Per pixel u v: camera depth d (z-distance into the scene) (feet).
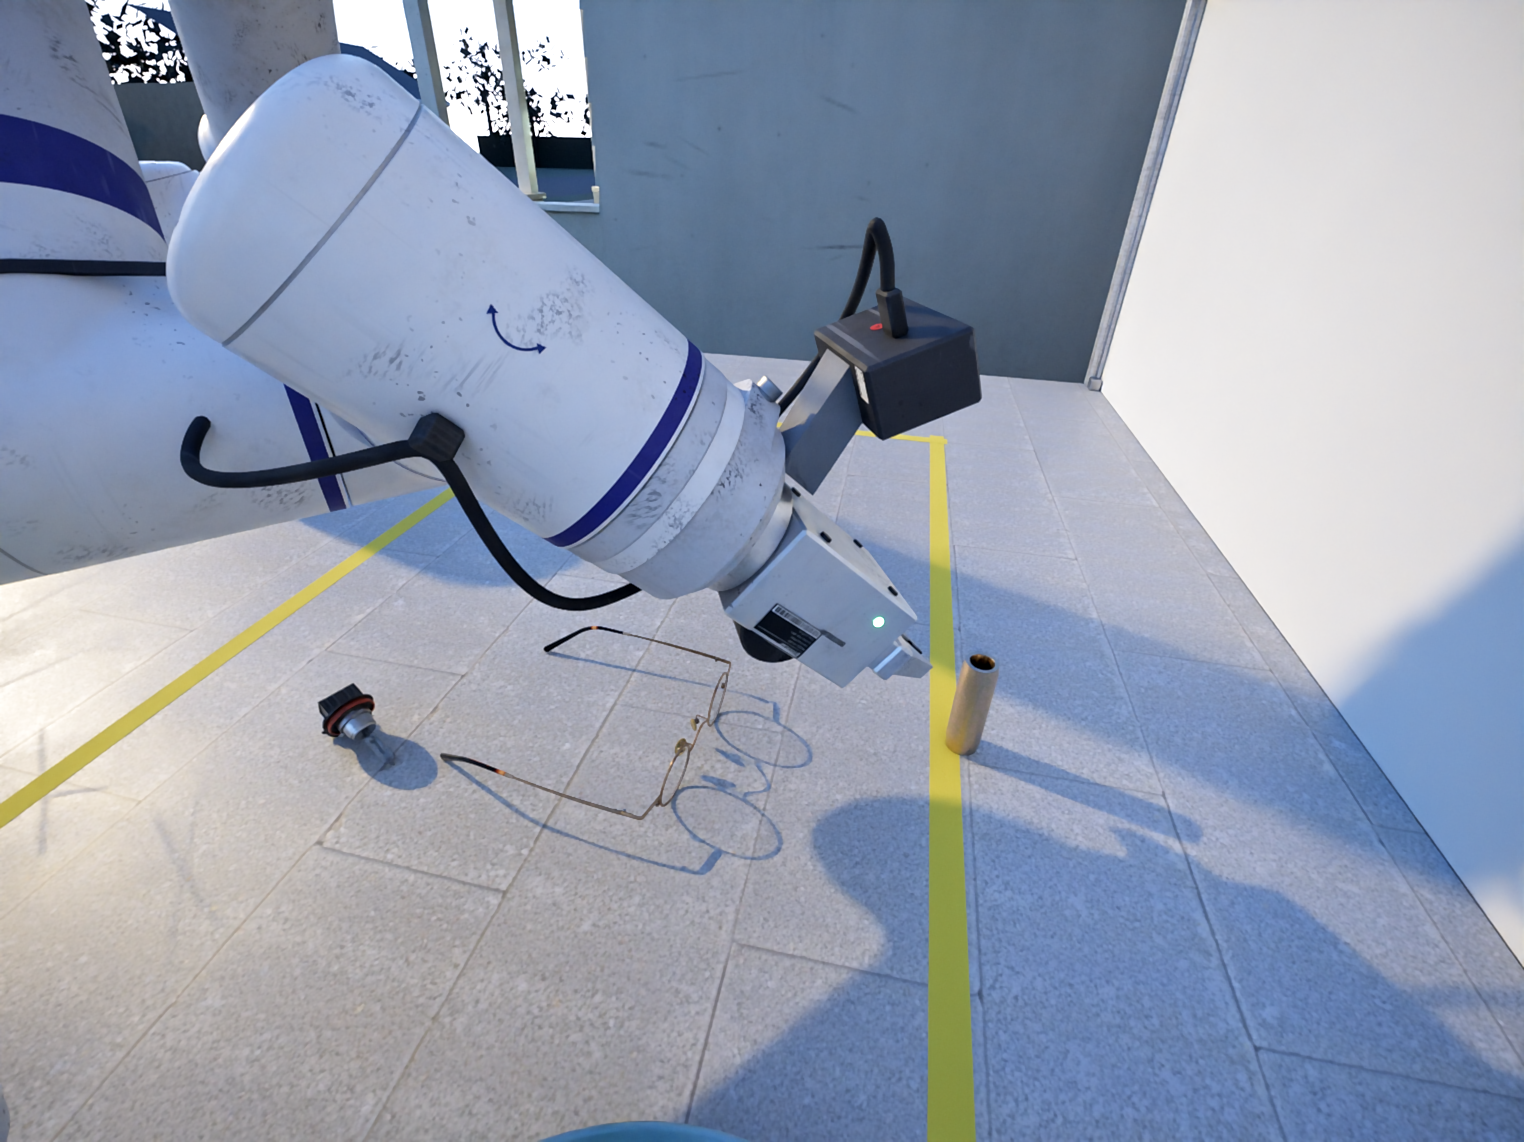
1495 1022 0.963
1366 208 1.640
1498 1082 0.897
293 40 1.882
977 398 0.874
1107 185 6.089
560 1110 0.856
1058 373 7.032
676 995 0.981
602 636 1.705
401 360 0.630
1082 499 2.470
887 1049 0.927
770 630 0.989
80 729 1.385
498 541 0.764
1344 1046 0.936
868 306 7.101
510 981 0.991
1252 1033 0.950
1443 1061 0.919
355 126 0.570
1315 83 1.922
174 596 1.804
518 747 1.382
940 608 1.847
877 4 5.770
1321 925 1.090
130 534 0.848
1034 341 6.921
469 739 1.397
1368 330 1.584
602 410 0.714
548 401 0.687
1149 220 3.204
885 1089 0.886
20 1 0.799
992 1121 0.857
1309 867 1.183
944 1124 0.853
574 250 0.722
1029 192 6.252
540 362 0.672
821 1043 0.932
